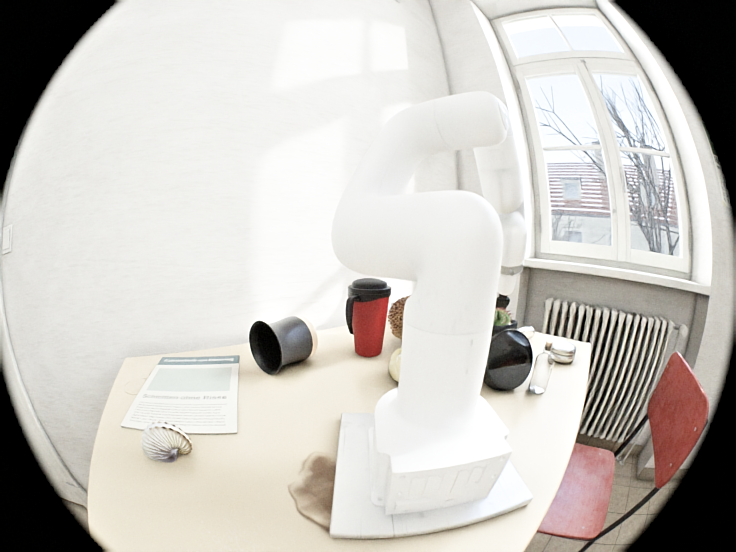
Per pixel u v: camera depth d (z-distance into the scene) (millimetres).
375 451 190
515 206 349
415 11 886
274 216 654
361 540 132
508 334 398
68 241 259
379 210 208
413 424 195
